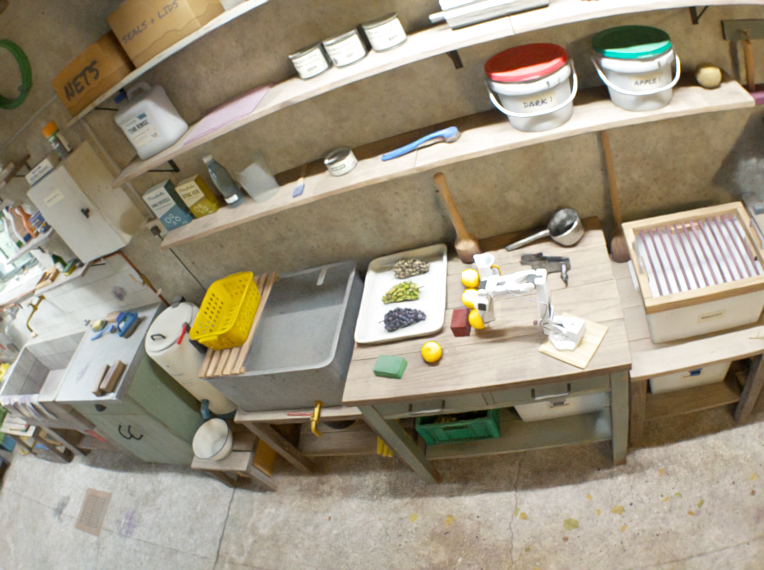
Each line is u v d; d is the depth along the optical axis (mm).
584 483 1787
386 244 1926
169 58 1414
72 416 2364
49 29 1298
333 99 1493
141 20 1090
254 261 2096
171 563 2237
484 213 1750
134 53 1170
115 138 1678
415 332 1582
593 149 1482
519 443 1837
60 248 2221
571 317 1405
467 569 1733
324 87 1218
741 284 1161
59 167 1575
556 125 1225
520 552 1698
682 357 1358
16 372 2849
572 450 1912
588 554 1571
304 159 1680
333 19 1288
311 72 1279
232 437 2253
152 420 2175
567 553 1612
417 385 1485
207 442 2318
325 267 1984
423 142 1397
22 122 1627
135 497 2685
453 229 1825
